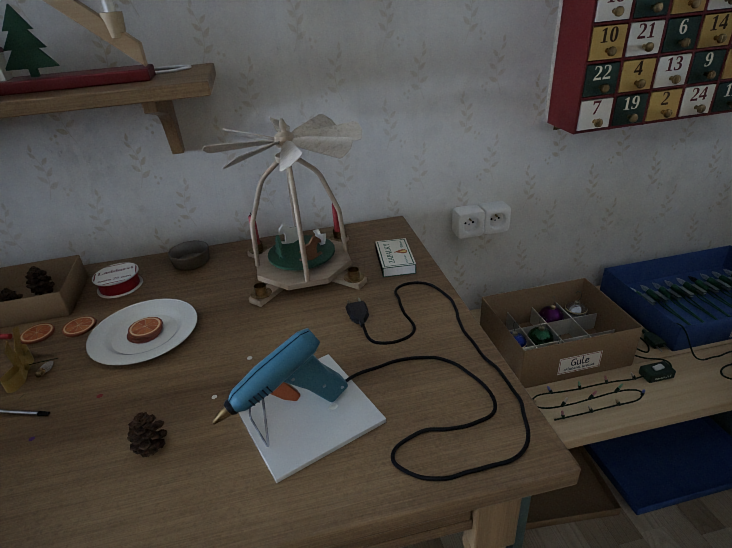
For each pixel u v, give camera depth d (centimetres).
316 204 108.0
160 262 101.0
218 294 89.0
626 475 135.7
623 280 135.0
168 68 86.5
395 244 96.4
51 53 84.0
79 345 78.8
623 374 107.4
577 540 121.8
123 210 99.8
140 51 75.7
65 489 56.0
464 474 53.7
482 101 104.4
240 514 51.9
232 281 92.6
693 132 119.6
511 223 121.6
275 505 52.5
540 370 103.9
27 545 50.6
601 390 103.9
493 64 101.0
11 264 100.4
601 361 106.7
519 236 124.1
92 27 72.9
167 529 51.0
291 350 56.2
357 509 51.4
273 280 87.3
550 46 101.6
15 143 89.6
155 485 55.6
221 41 88.4
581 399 102.2
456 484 53.1
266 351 74.4
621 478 135.0
